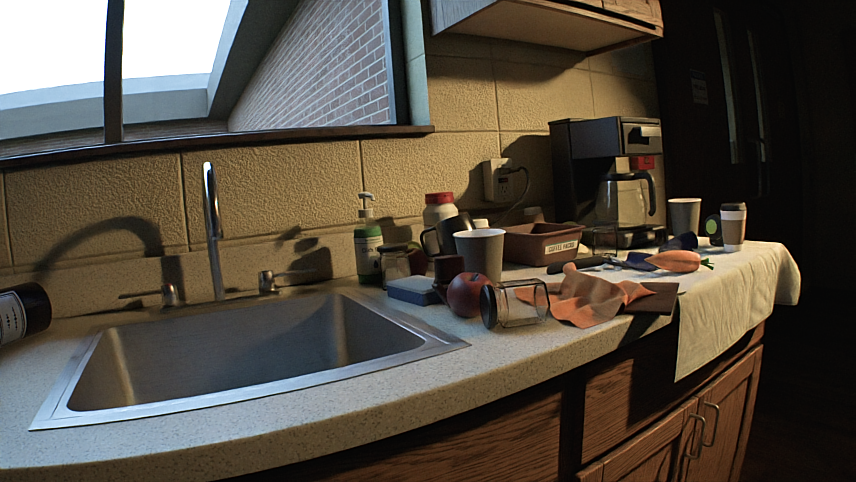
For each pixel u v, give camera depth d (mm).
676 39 1730
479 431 522
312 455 397
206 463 350
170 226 891
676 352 724
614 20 1064
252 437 371
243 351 823
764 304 849
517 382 509
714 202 1900
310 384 480
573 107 1413
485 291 620
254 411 420
